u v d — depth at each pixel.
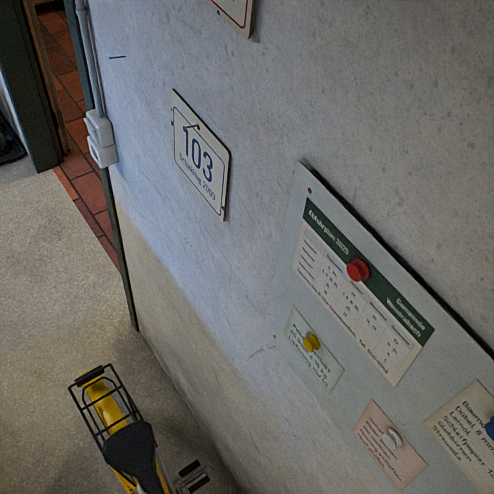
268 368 1.076
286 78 0.602
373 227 0.587
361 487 0.939
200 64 0.758
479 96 0.406
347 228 0.608
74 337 2.174
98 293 2.299
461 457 0.614
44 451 1.915
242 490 1.849
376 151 0.530
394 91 0.476
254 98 0.677
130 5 0.871
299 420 1.056
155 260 1.468
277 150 0.685
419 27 0.425
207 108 0.800
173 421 2.013
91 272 2.356
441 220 0.496
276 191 0.734
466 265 0.494
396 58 0.458
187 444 1.969
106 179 1.492
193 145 0.887
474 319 0.517
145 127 1.066
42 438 1.940
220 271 1.065
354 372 0.746
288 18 0.554
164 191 1.142
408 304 0.572
